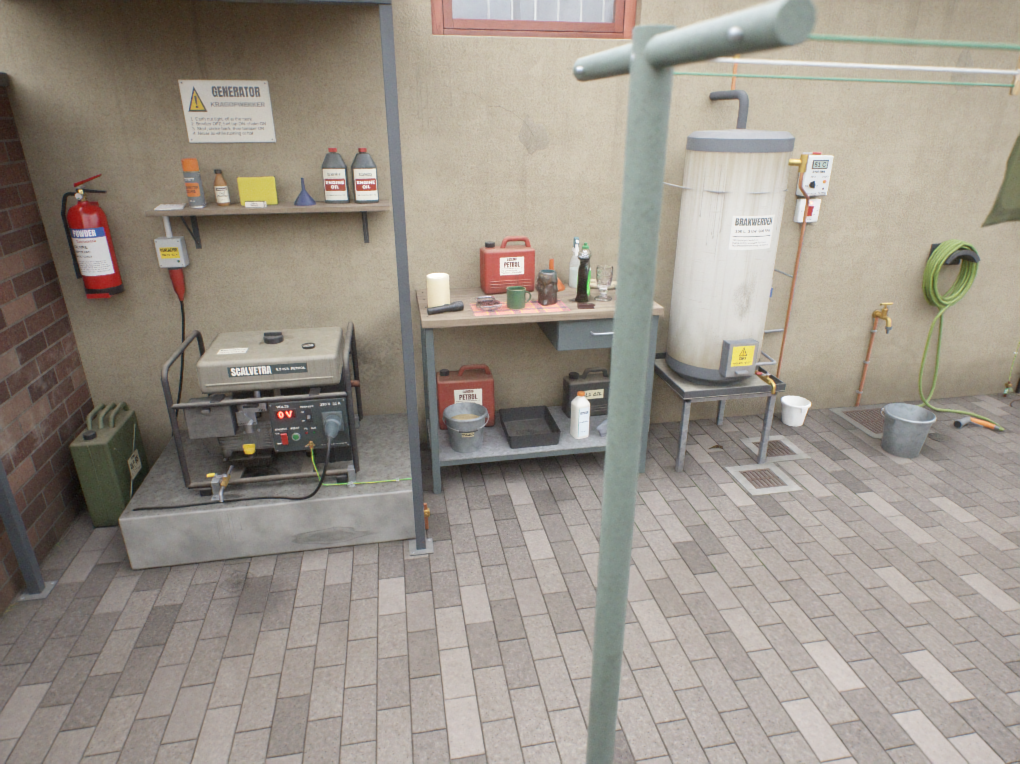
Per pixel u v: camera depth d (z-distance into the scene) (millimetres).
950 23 3211
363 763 1794
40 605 2374
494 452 3081
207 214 2688
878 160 3418
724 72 3095
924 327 3887
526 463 3343
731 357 3012
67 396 2890
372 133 2905
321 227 3017
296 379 2557
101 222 2717
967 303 3879
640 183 738
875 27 3149
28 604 2382
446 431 3286
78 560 2611
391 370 3352
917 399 4089
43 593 2423
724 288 2953
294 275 3077
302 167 2904
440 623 2289
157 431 3241
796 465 3327
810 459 3386
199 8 2608
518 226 3190
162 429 3242
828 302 3693
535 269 3291
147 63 2646
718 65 3077
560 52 2924
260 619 2307
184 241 2913
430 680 2058
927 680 2061
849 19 3111
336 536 2663
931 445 3530
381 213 3044
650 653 2162
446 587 2464
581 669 2100
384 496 2634
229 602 2387
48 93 2621
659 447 3509
